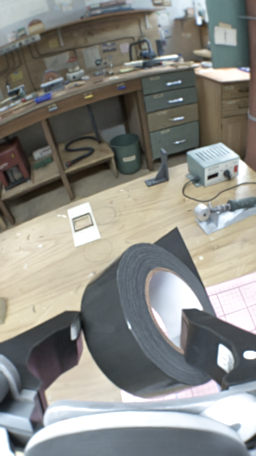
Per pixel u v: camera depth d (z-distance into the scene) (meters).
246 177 0.727
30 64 1.671
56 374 0.107
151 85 1.648
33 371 0.086
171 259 0.190
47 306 0.537
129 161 2.111
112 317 0.124
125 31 1.735
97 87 1.525
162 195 0.724
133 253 0.157
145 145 2.031
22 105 1.513
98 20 1.586
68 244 0.654
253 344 0.089
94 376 0.419
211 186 0.720
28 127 2.092
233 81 1.527
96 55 1.828
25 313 0.531
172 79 1.659
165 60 1.822
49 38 1.566
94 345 0.130
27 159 2.049
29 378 0.069
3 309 0.531
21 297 0.562
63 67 1.805
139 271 0.150
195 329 0.119
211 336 0.109
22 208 2.178
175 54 2.053
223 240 0.583
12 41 1.316
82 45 1.718
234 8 0.454
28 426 0.052
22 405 0.057
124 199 0.738
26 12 1.319
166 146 2.064
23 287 0.581
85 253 0.624
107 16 1.500
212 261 0.550
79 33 1.626
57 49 1.667
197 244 0.588
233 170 0.707
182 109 1.867
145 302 0.136
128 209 0.706
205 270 0.538
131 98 1.973
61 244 0.658
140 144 2.291
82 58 1.807
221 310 0.466
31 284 0.584
